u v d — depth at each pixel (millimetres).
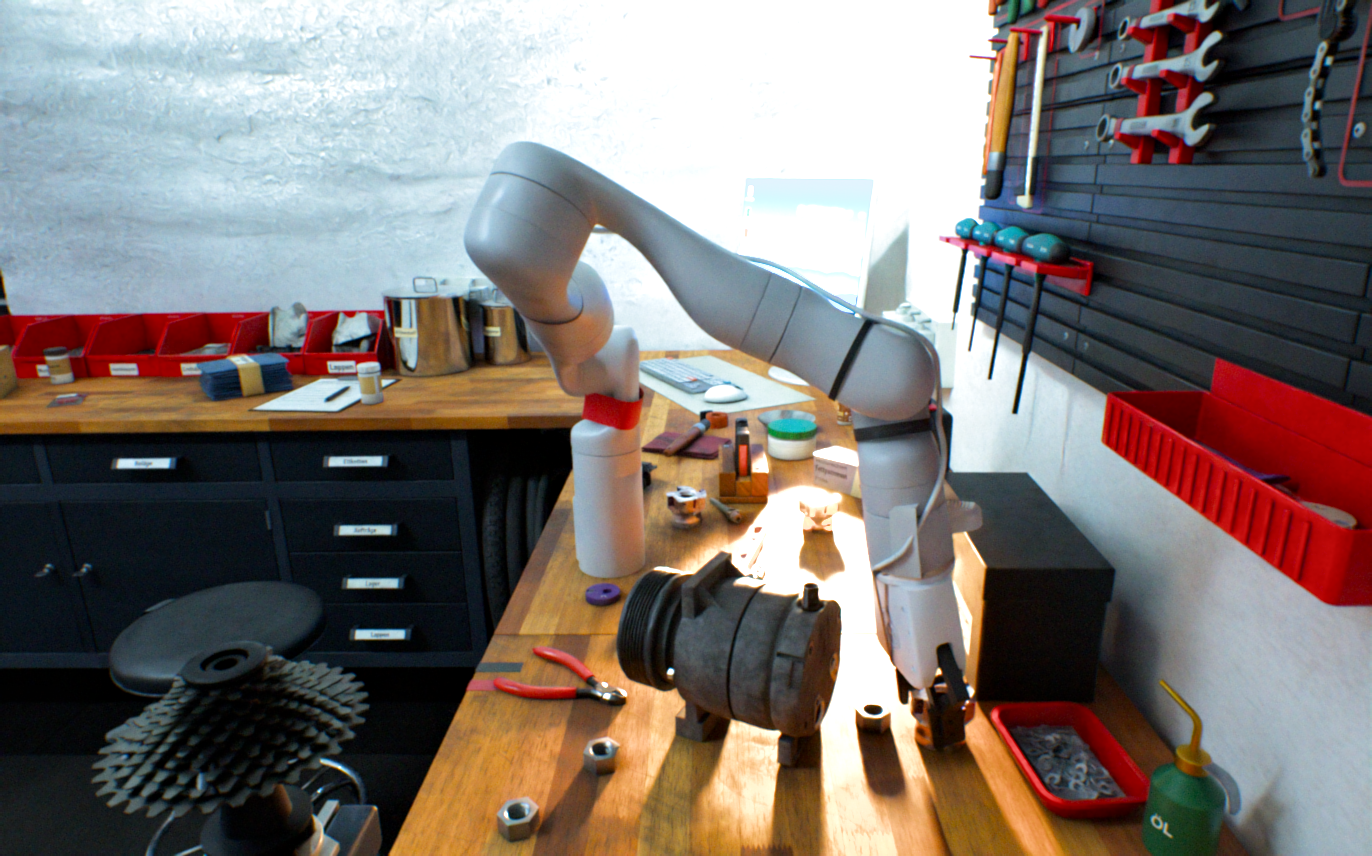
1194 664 796
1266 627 692
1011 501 989
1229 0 697
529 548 2021
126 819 1915
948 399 1642
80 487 2034
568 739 829
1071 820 715
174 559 2085
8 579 2113
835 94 2242
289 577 2090
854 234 1897
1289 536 490
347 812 552
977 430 1461
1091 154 939
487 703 887
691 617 782
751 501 1393
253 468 2009
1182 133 712
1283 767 671
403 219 2454
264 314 2506
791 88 2229
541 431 2732
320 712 470
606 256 2503
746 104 2254
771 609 763
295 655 1440
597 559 1146
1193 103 700
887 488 708
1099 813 710
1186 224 750
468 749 817
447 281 2513
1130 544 920
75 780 2042
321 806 1942
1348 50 558
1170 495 838
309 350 2352
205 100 2267
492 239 647
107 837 1864
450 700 2328
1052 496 1135
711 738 826
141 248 2515
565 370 1008
